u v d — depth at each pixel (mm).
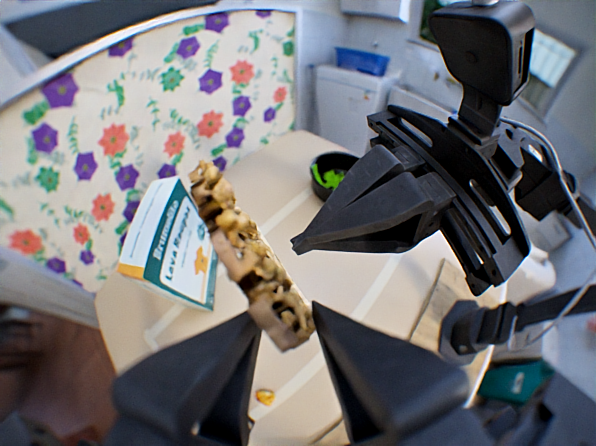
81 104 104
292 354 322
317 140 781
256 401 241
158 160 411
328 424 206
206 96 420
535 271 346
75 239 204
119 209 350
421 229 90
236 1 466
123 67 150
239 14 271
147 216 221
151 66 216
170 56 239
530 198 79
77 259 215
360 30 1197
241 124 594
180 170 498
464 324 270
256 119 633
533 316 98
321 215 102
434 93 1256
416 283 416
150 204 235
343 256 466
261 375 286
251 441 157
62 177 126
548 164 52
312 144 760
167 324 322
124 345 235
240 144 648
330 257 464
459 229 86
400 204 76
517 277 447
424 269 439
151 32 140
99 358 417
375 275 434
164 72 261
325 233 96
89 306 441
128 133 279
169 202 247
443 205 76
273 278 81
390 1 612
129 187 359
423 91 1327
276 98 636
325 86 1415
